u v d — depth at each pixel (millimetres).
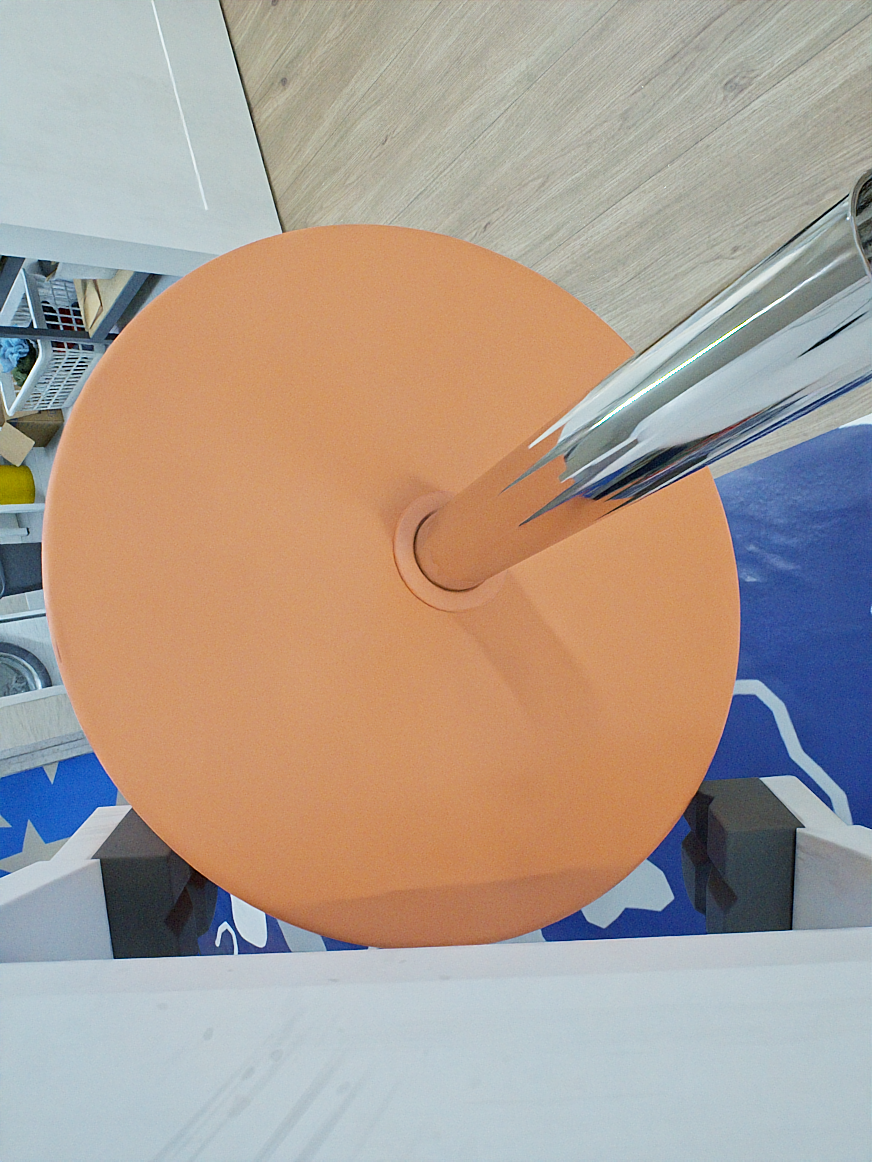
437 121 1689
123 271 2613
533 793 94
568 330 112
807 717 420
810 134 1163
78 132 1816
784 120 1186
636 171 1373
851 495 389
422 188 1747
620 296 1429
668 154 1326
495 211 1609
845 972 56
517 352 107
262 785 83
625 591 105
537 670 98
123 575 82
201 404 89
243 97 2159
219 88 2113
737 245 1264
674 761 102
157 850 97
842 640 401
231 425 90
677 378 52
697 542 112
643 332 1406
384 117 1803
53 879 91
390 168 1811
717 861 99
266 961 62
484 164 1613
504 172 1579
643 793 99
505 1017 54
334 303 99
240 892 80
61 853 97
